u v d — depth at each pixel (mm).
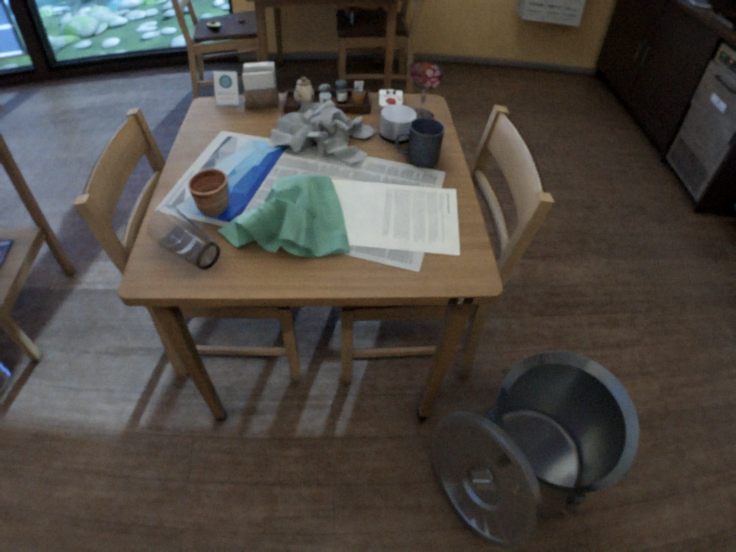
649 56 2461
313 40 3007
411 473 1382
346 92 1332
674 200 2275
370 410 1516
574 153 2488
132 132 1191
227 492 1323
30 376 1525
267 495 1325
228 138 1240
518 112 2738
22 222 2043
